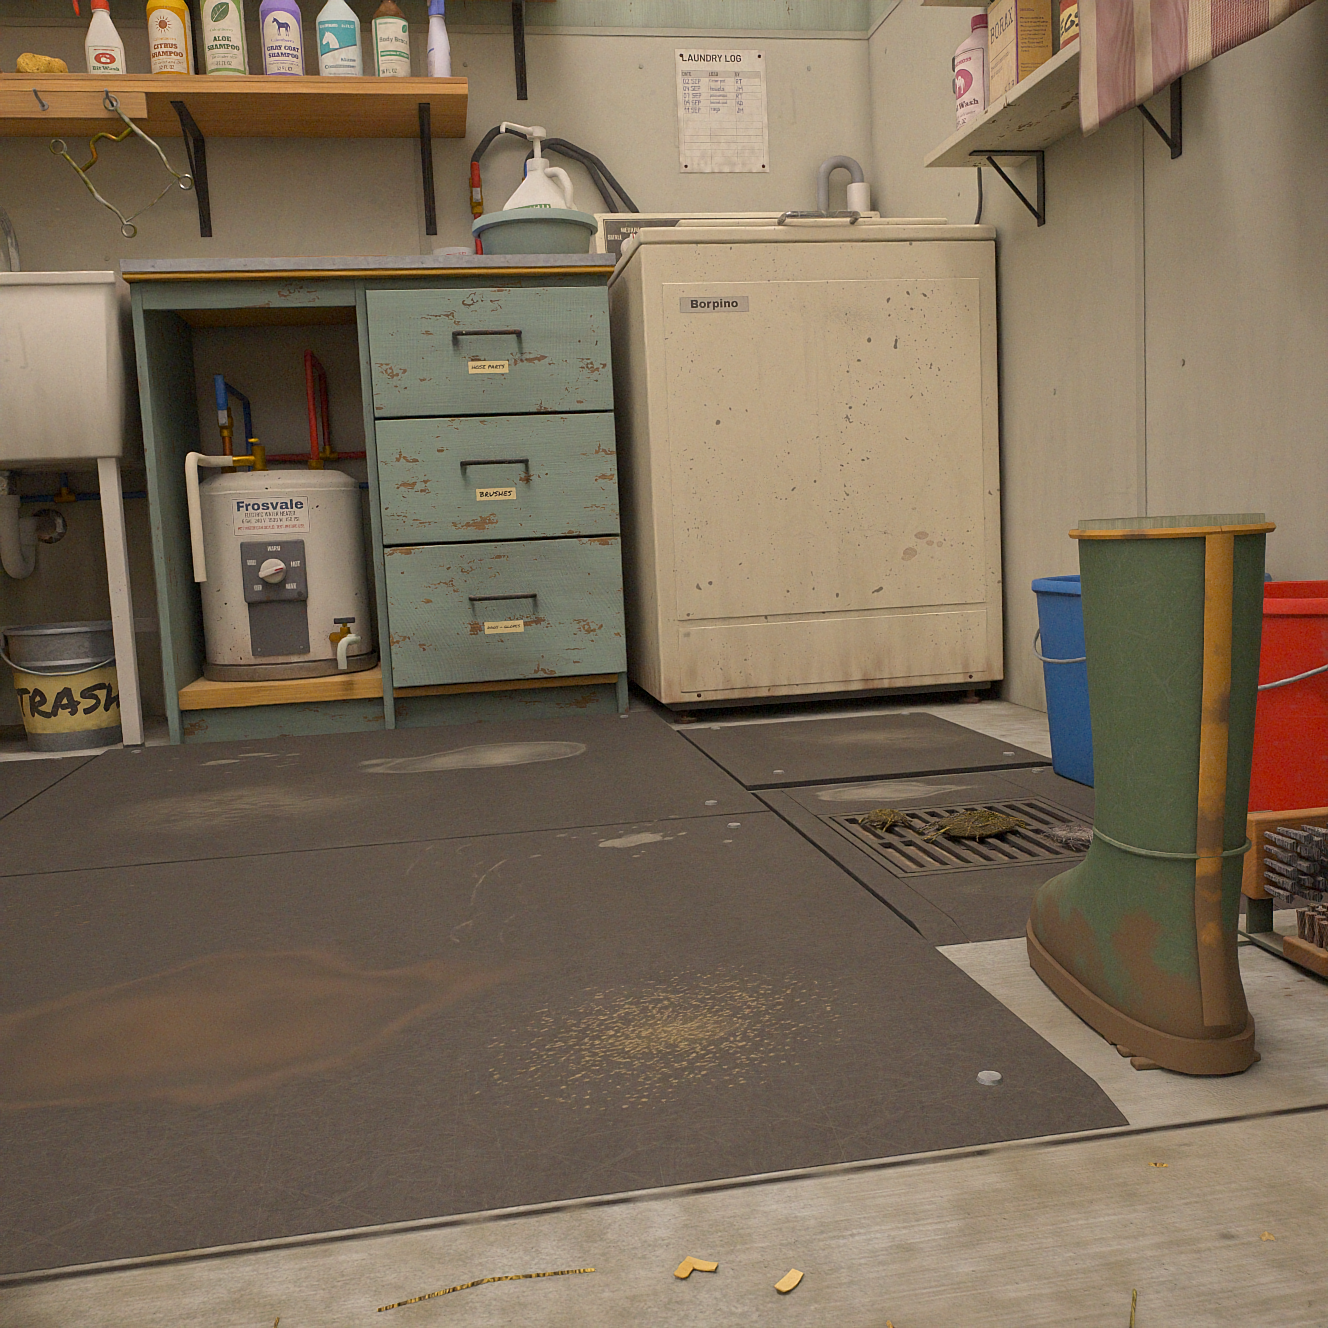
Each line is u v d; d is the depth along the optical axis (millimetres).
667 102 3051
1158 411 1978
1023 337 2408
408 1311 648
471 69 2969
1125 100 1490
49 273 2329
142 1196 756
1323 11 1567
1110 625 867
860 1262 671
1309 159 1608
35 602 2919
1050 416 2324
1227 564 817
